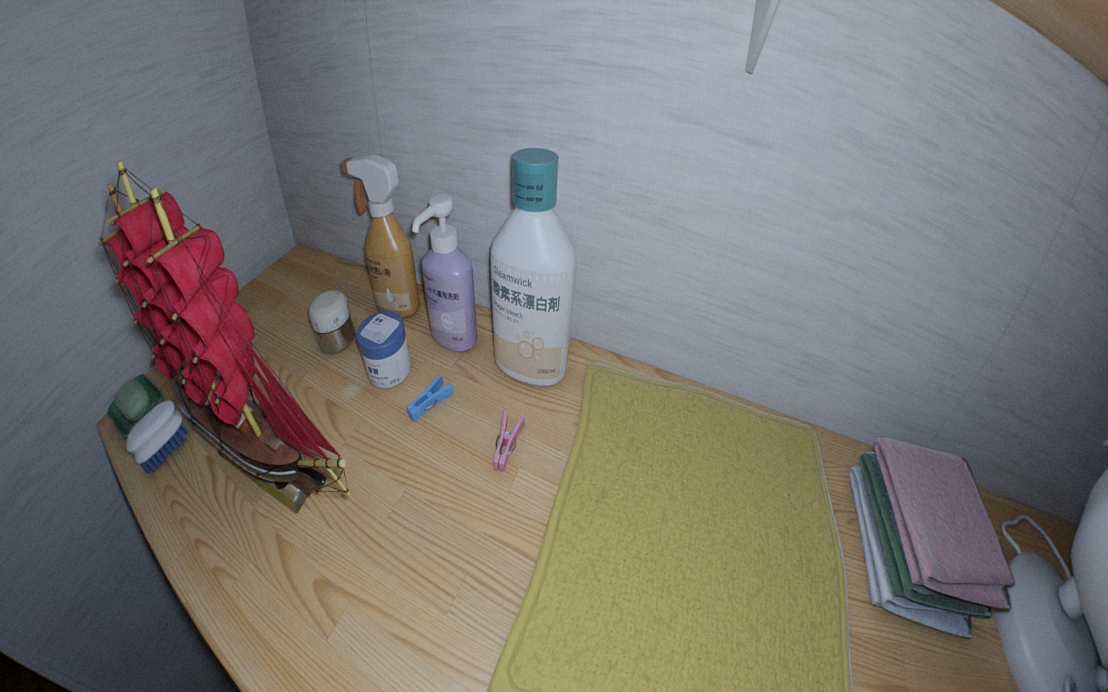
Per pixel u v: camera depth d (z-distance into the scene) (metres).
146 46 0.359
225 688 0.686
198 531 0.314
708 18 0.289
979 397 0.293
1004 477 0.303
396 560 0.326
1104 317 0.155
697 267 0.419
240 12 0.489
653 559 0.327
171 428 0.367
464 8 0.379
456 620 0.293
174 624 0.552
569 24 0.347
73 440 0.357
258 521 0.335
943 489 0.274
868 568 0.289
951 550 0.227
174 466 0.362
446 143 0.482
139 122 0.386
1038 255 0.196
